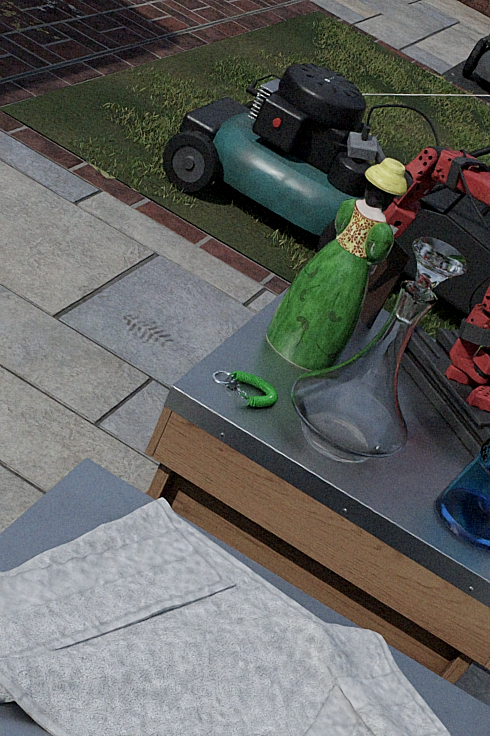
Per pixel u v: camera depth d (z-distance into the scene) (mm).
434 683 1065
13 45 3662
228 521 1381
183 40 4364
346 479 1249
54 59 3710
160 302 2773
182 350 2643
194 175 3262
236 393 1295
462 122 4985
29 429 2206
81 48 3877
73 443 2226
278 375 1362
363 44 5255
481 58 5475
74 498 1066
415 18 6178
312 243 3376
